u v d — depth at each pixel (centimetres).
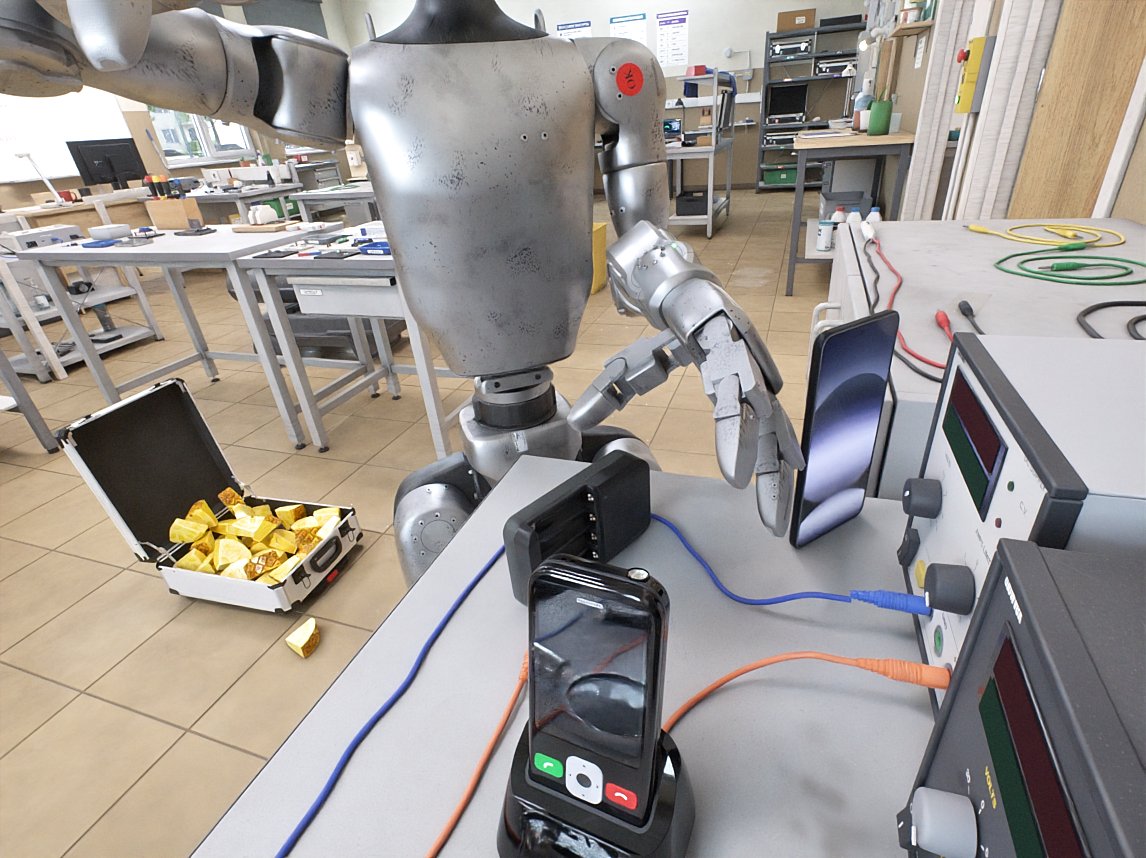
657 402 238.7
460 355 56.0
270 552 146.2
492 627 36.7
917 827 18.0
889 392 46.8
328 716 31.9
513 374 61.0
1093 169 174.3
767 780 27.2
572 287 56.5
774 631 34.9
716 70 461.3
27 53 30.6
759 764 27.9
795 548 41.2
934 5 281.0
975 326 56.5
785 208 646.2
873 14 473.0
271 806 27.8
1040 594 15.4
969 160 190.5
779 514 30.9
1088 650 13.9
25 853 100.5
